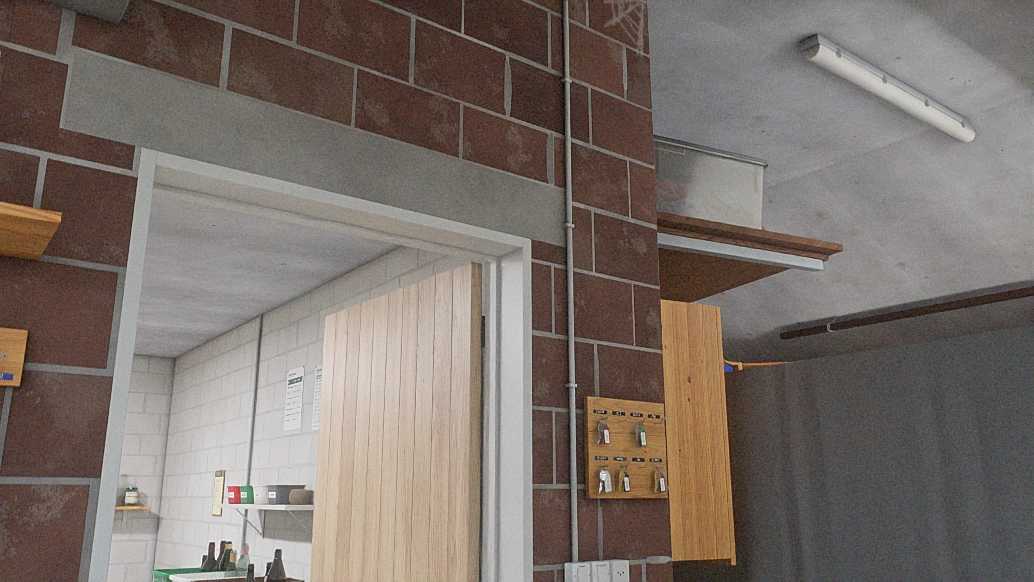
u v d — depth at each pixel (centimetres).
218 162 171.9
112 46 163.2
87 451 146.4
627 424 226.0
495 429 214.4
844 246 469.8
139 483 558.9
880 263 471.2
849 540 270.0
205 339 519.7
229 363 485.3
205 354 528.8
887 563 258.5
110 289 154.1
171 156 166.0
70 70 157.6
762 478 301.4
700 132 383.4
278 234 311.7
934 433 252.6
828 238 468.9
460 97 215.6
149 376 576.4
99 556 144.3
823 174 428.2
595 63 251.0
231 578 338.4
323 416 288.8
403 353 251.6
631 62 261.7
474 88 219.2
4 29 151.9
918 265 461.2
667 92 345.5
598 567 207.1
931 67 325.3
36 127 151.9
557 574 204.0
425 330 243.5
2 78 150.1
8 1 153.3
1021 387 234.1
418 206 200.5
